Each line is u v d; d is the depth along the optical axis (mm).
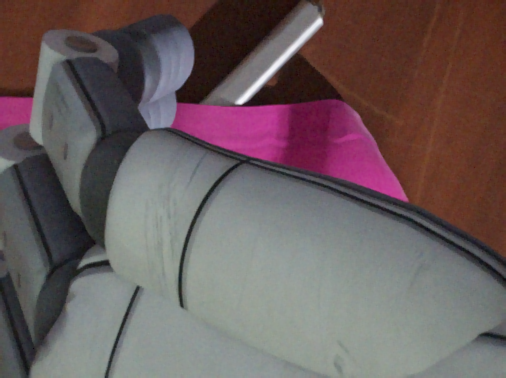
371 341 172
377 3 373
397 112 371
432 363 169
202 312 185
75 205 202
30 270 210
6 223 227
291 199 181
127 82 231
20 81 353
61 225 215
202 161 187
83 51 223
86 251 209
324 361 176
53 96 215
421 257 173
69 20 357
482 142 375
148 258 186
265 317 179
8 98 351
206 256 182
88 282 196
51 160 215
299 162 360
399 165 370
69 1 358
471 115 375
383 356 171
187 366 184
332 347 175
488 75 377
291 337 177
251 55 357
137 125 201
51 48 220
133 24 248
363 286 173
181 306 187
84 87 210
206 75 363
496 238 373
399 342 171
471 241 177
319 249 176
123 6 360
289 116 363
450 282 171
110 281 194
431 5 376
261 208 181
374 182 357
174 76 250
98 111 203
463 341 168
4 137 242
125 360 188
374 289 173
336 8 371
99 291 194
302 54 368
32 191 225
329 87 368
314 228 178
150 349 187
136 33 242
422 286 171
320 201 180
